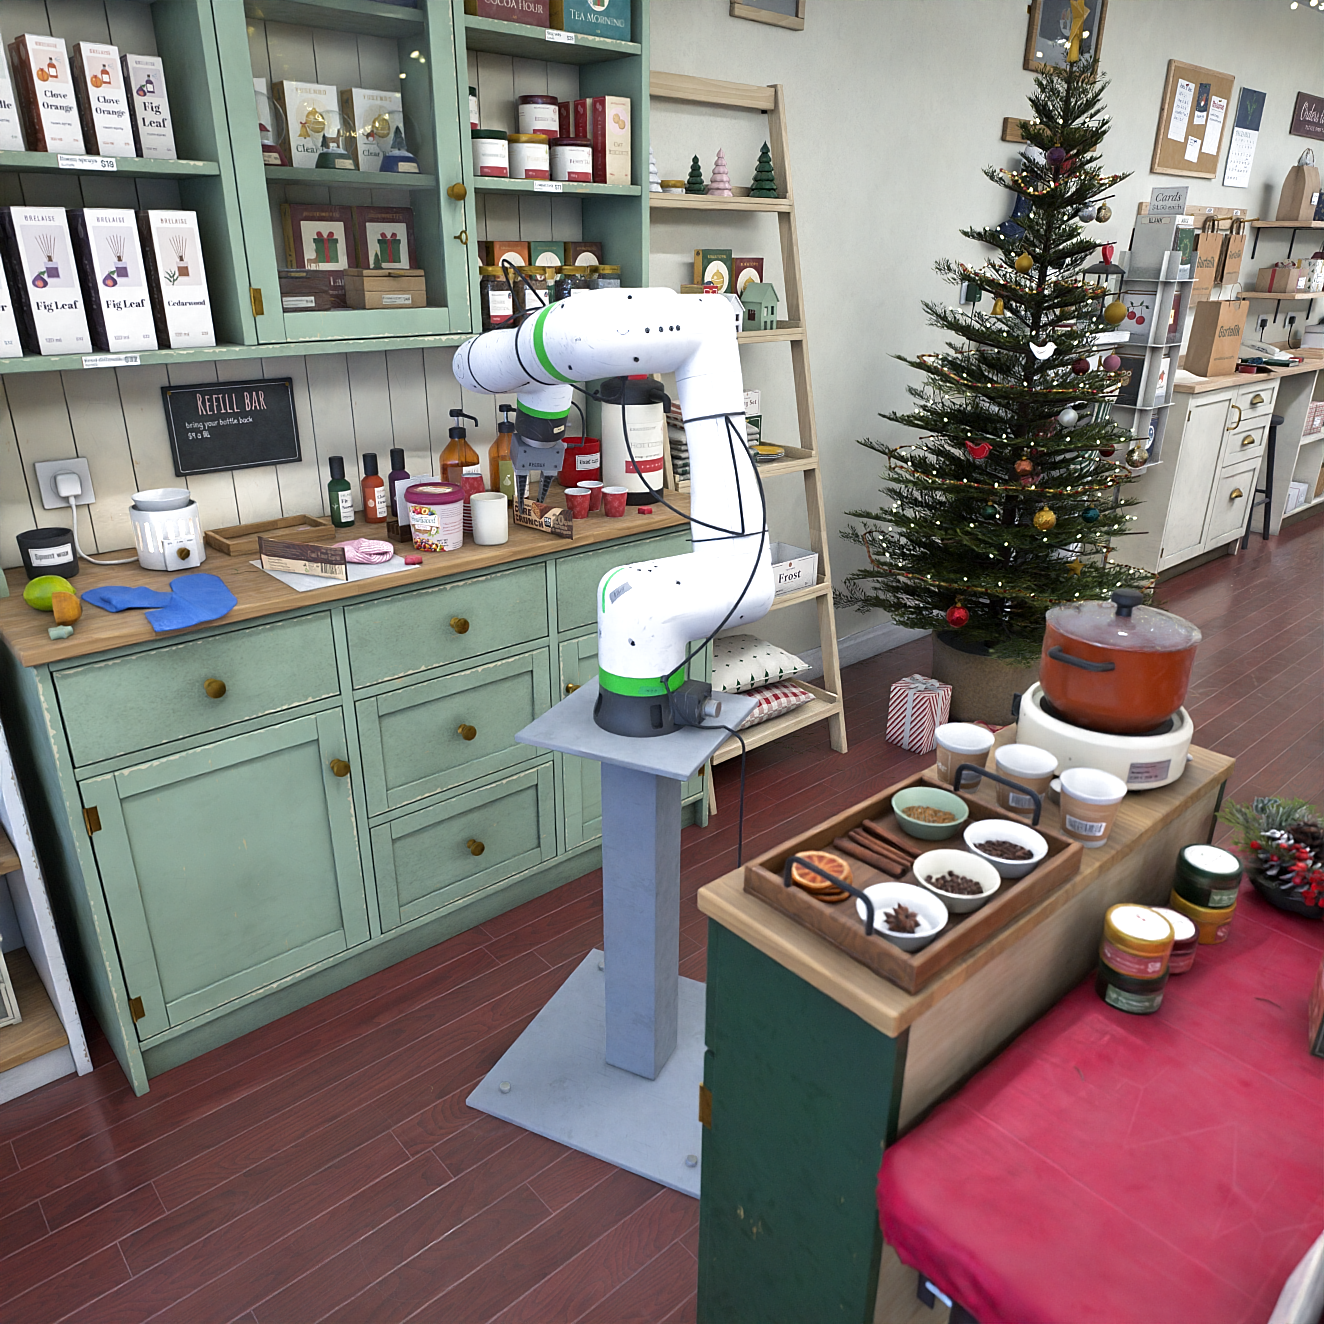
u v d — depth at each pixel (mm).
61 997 1787
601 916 2309
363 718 1891
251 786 1789
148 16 1732
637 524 2179
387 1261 1524
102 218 1599
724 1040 992
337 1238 1559
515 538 2053
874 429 3426
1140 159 4062
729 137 2664
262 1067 1878
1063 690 1119
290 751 1819
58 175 1712
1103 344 3834
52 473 1825
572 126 2250
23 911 1874
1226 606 4358
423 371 2253
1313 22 4733
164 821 1703
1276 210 5062
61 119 1530
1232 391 4437
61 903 1947
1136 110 3938
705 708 1567
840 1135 894
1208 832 1216
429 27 1834
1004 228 3491
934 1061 871
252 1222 1582
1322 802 2821
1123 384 4049
